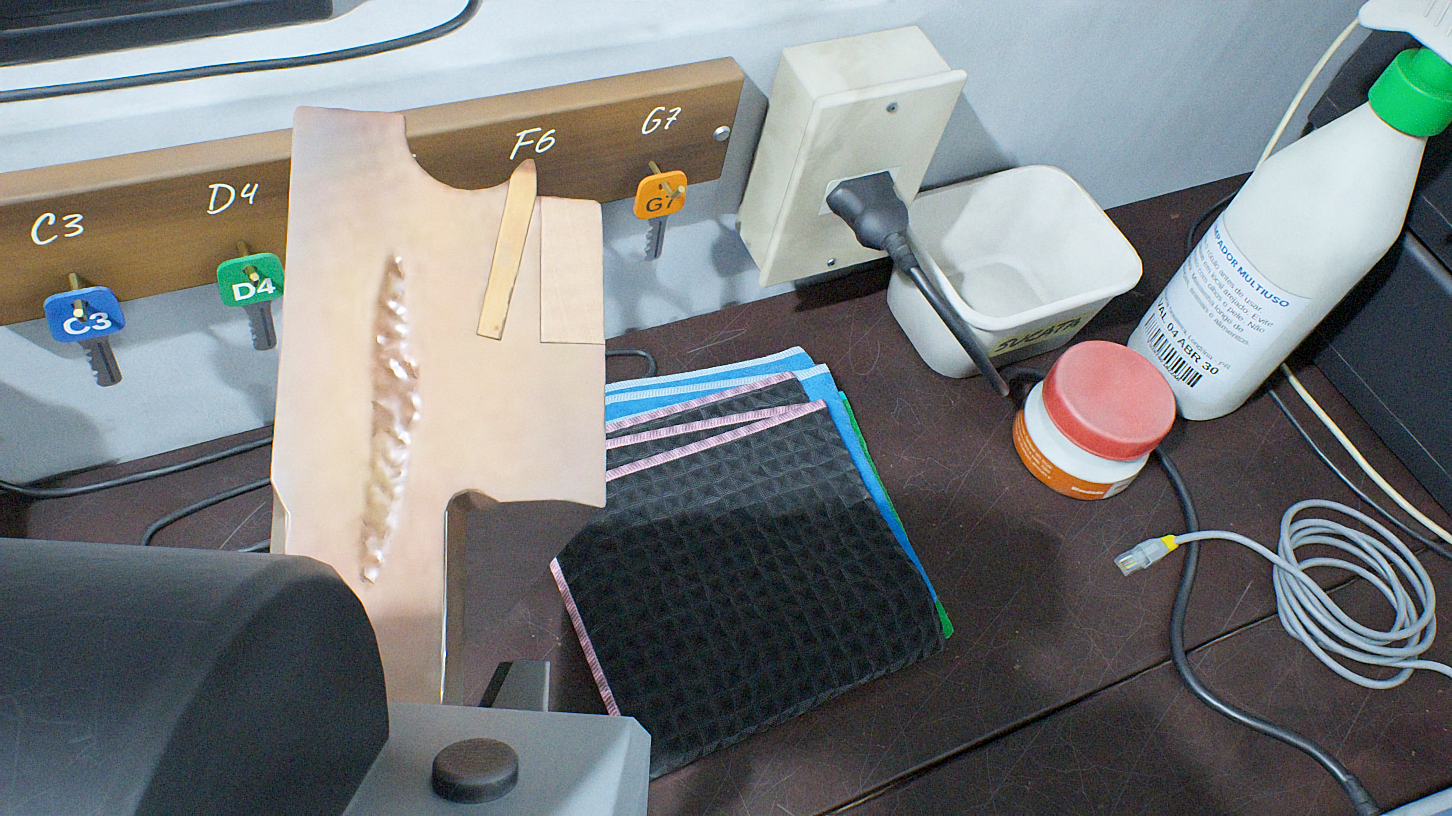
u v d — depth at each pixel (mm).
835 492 553
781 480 552
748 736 498
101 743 54
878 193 533
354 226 149
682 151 512
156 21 409
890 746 513
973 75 584
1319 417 666
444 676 137
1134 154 717
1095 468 587
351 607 80
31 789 53
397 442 143
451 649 140
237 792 64
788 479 553
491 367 148
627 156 499
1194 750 538
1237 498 625
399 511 141
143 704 56
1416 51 508
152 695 56
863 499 551
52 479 530
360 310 146
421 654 137
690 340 621
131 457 541
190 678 58
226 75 416
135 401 513
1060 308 592
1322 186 534
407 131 440
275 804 69
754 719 495
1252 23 657
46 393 487
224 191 424
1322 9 677
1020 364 652
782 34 503
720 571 519
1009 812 506
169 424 534
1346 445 656
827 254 578
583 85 471
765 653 502
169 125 410
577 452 148
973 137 627
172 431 539
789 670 501
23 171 398
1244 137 761
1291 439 655
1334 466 644
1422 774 552
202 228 433
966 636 550
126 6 402
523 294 152
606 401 577
